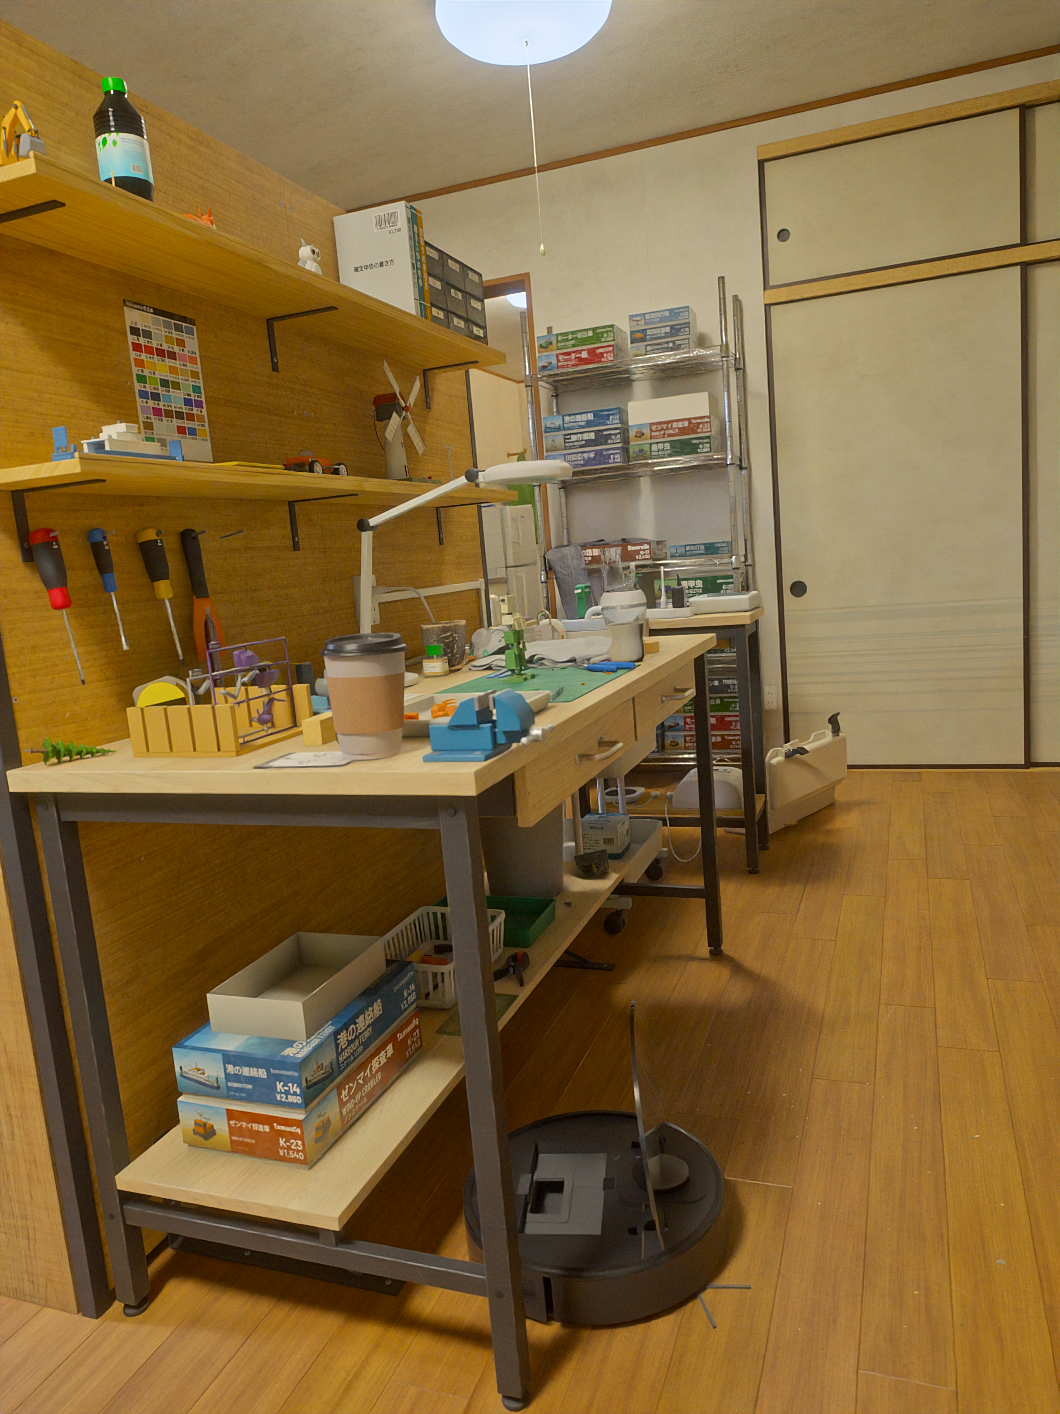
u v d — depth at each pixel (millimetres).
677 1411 1061
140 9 2568
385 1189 1483
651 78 3181
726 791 2767
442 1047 1488
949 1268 1233
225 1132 1242
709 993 2037
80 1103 1250
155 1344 1217
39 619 1209
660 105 3381
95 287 1305
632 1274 1168
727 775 2825
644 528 3922
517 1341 1062
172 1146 1285
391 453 1931
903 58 3189
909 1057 1728
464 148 3598
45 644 1216
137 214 1146
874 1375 1086
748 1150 1504
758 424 3706
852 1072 1696
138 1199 1254
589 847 2650
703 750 2151
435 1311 1232
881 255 3488
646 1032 1422
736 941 2289
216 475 1264
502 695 991
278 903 1648
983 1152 1452
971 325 3429
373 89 3099
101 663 1300
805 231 3559
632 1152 1403
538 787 1150
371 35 2786
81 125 1289
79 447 1274
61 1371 1187
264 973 1396
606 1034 1901
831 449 3655
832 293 3557
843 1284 1221
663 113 3446
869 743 3788
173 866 1417
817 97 3421
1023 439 3432
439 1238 1365
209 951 1484
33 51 1220
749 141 3550
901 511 3608
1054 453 3434
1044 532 3486
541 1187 1426
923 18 2947
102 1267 1276
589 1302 1170
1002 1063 1685
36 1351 1222
